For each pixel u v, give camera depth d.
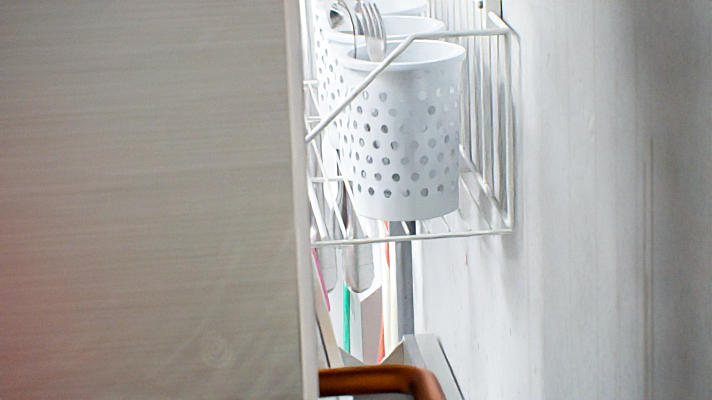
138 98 0.988
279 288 1.020
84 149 0.992
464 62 2.038
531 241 1.709
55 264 1.005
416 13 1.994
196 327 1.020
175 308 1.017
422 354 2.328
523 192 1.733
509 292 1.844
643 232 1.288
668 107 1.201
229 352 1.025
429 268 2.445
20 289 1.006
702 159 1.130
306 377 1.031
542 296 1.672
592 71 1.414
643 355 1.310
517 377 1.828
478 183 1.994
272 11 0.985
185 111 0.992
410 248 2.495
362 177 1.777
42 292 1.007
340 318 3.008
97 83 0.985
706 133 1.118
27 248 1.001
